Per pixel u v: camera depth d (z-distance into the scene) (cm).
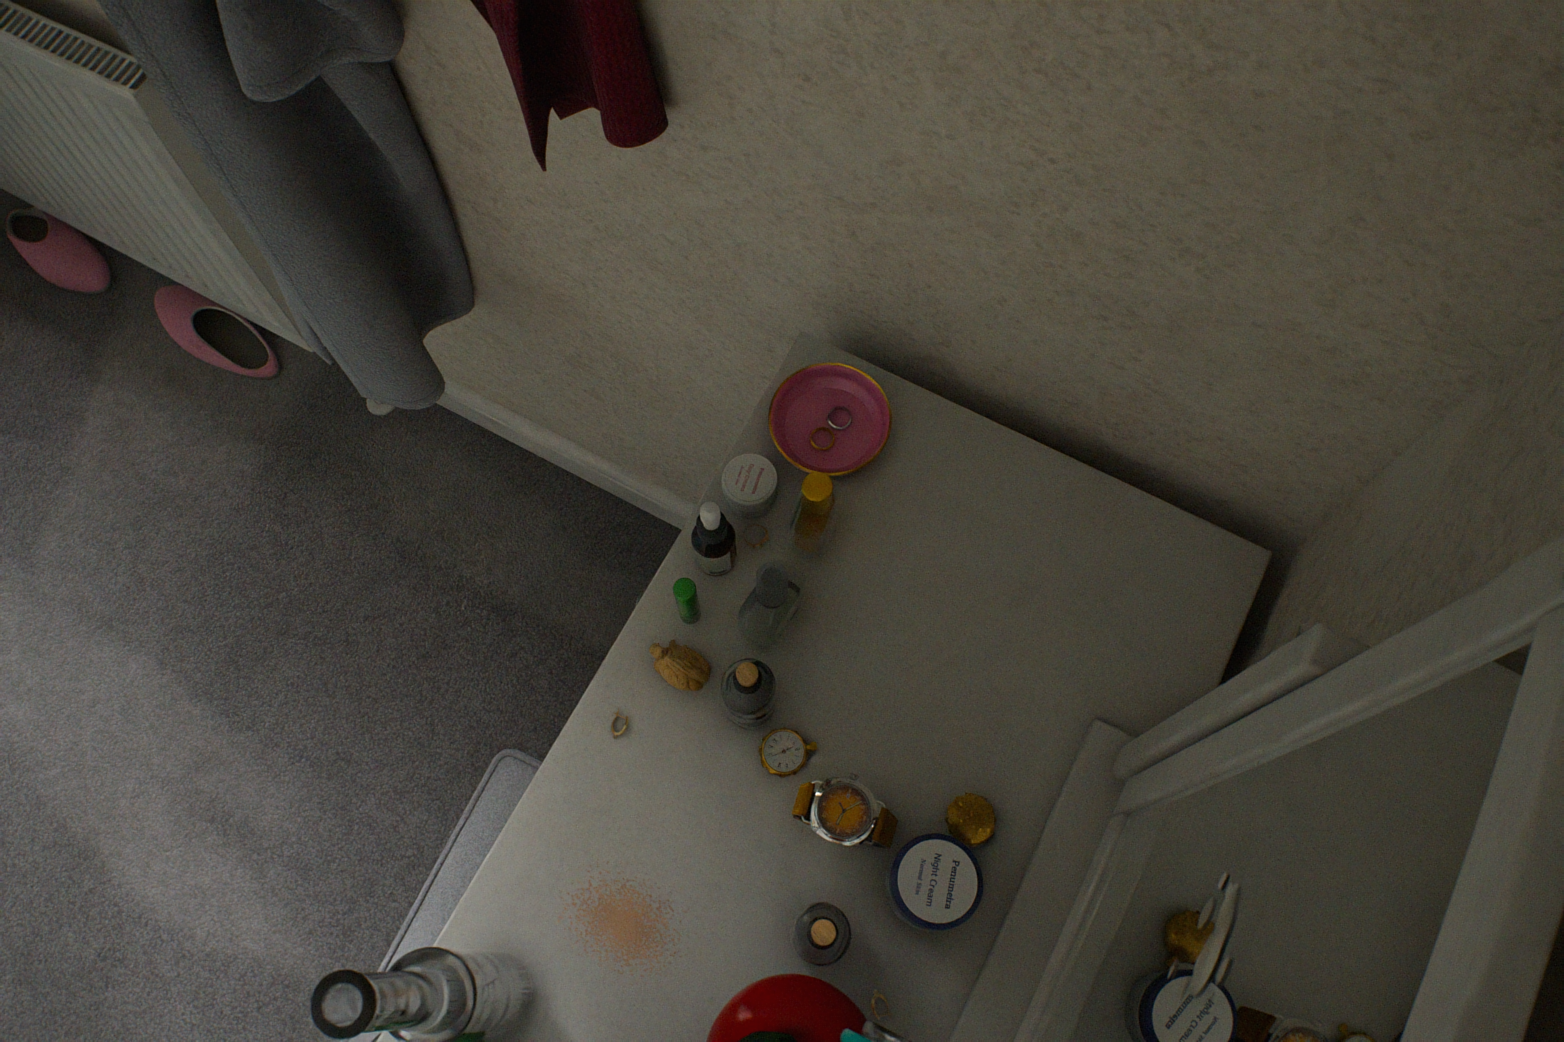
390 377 123.3
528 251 119.6
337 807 159.7
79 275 185.5
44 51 119.0
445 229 119.4
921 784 85.0
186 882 156.2
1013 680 87.6
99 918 154.5
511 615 168.9
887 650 88.5
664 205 98.1
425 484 176.1
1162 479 95.9
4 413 181.1
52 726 163.7
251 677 166.1
